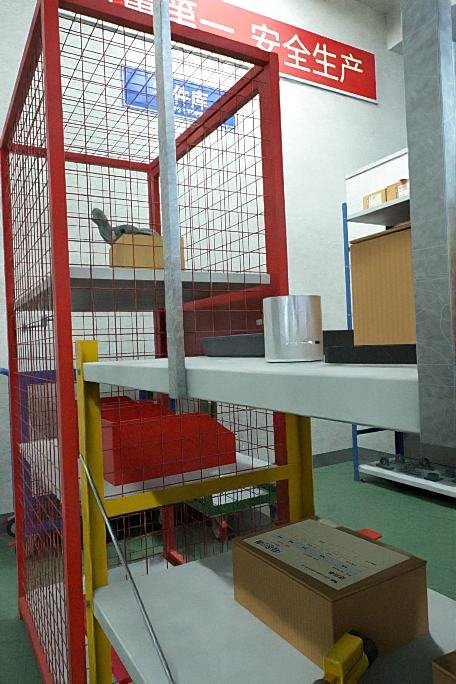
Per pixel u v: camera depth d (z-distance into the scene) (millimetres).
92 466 888
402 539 2317
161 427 1134
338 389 302
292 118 3664
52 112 1017
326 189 3811
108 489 1146
